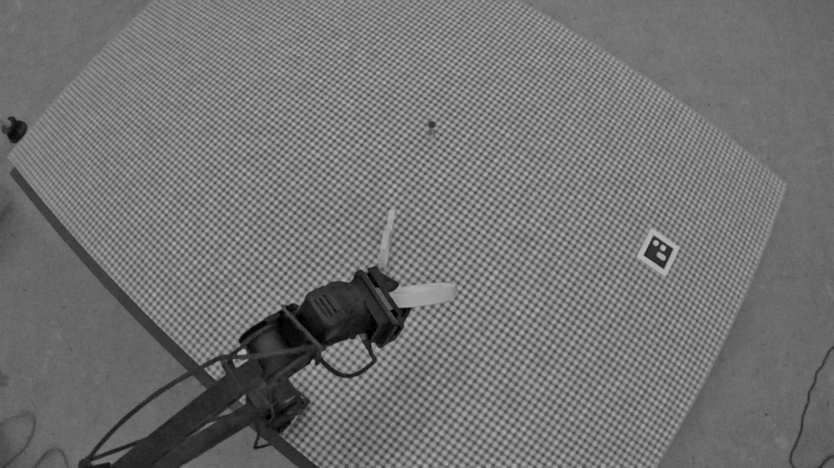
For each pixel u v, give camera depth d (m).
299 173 1.240
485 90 1.314
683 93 2.263
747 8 2.476
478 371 1.094
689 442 1.768
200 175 1.241
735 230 1.194
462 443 1.046
